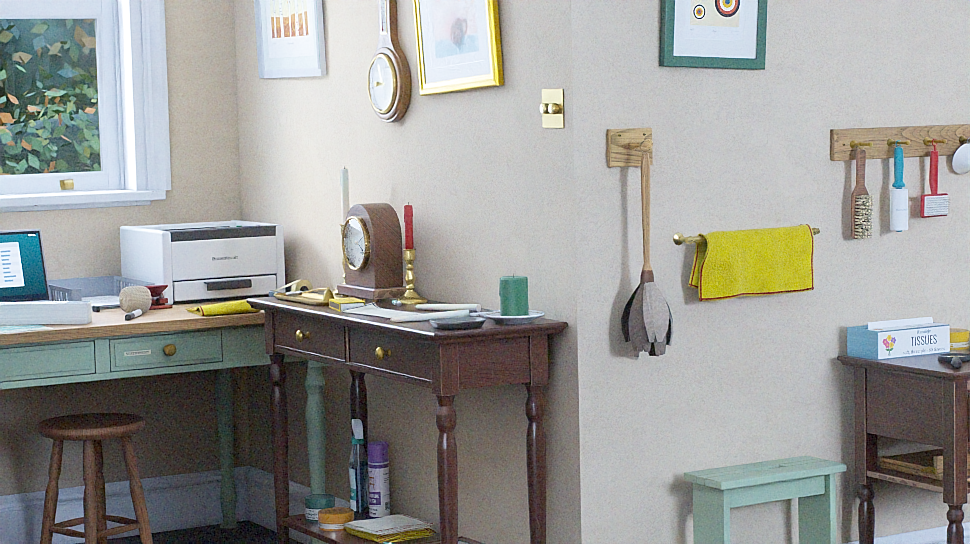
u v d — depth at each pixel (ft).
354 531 17.305
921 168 17.180
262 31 20.180
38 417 20.079
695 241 15.814
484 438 16.901
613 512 15.816
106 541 19.206
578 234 15.486
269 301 17.719
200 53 20.689
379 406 18.552
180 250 19.241
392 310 16.567
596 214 15.557
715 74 16.036
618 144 15.542
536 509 15.756
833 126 16.671
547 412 16.000
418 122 17.546
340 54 18.779
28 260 19.137
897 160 16.796
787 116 16.424
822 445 16.831
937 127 17.158
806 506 16.454
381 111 17.843
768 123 16.332
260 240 19.648
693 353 16.105
